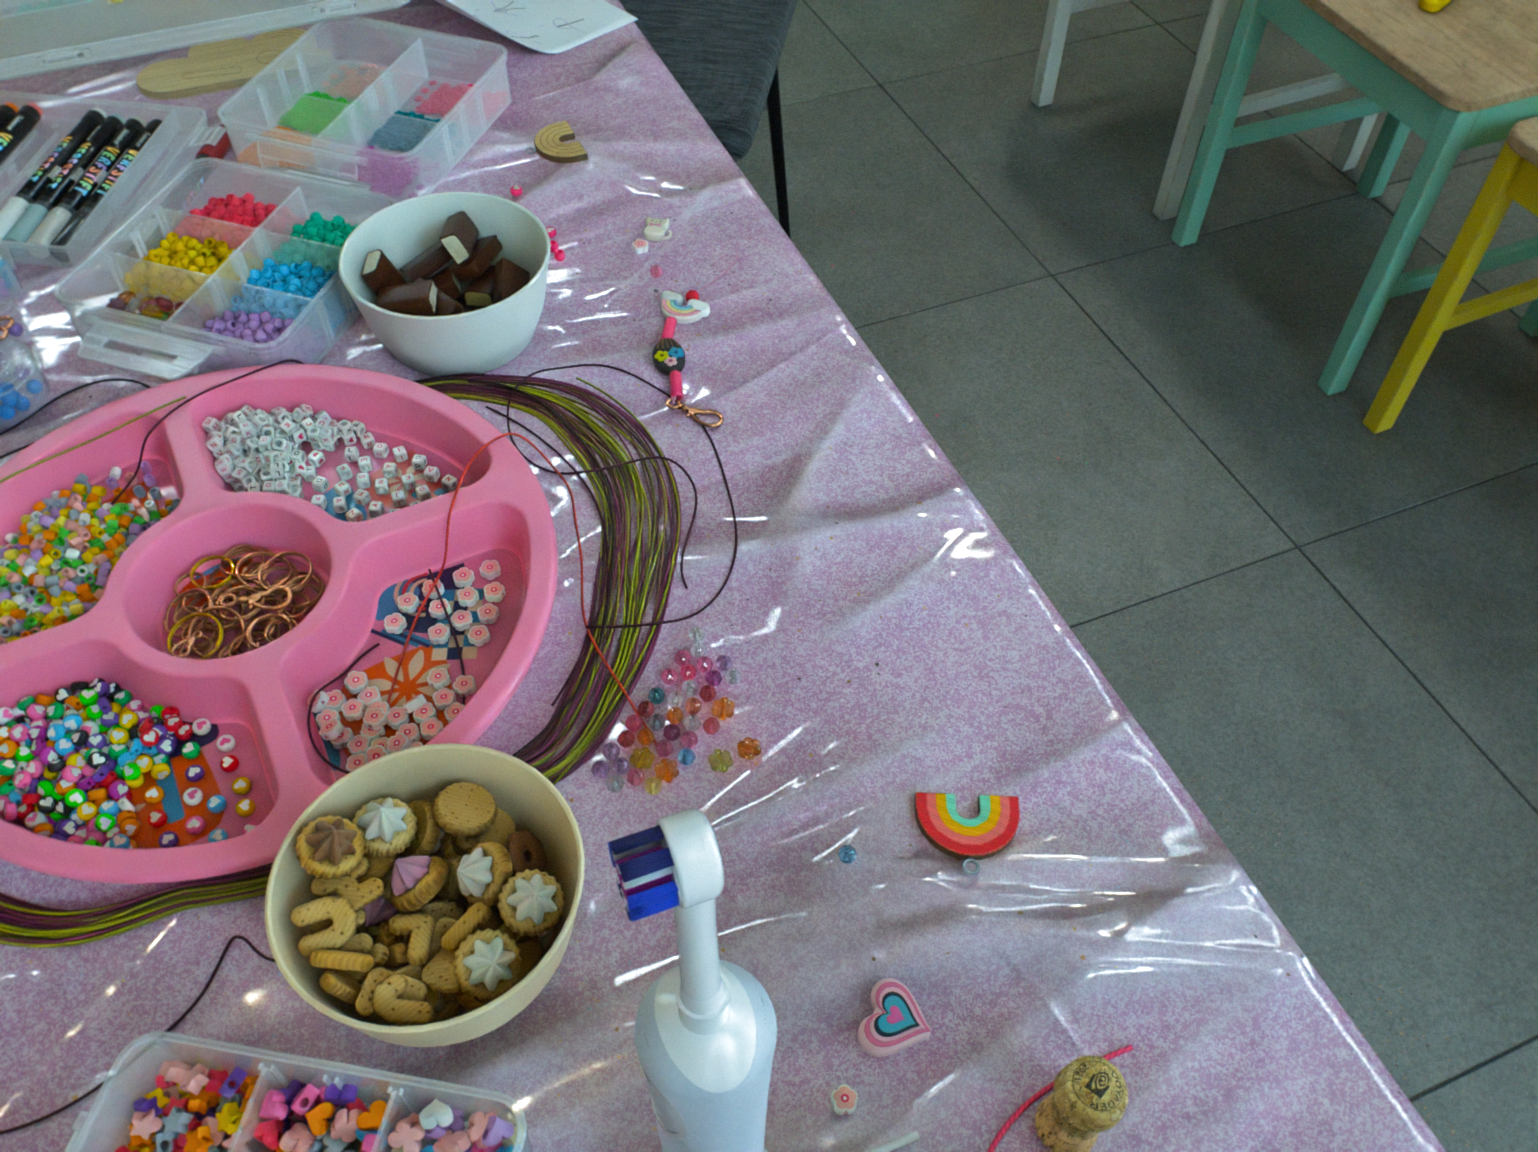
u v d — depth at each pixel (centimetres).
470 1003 45.9
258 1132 43.4
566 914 48.7
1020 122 226.3
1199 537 164.7
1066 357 186.6
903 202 210.6
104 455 64.7
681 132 86.4
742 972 30.5
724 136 141.5
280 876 46.1
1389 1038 124.0
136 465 65.6
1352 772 142.8
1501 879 134.8
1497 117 151.5
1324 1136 45.8
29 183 79.2
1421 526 166.5
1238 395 181.9
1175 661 152.2
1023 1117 46.1
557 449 67.2
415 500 64.3
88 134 83.5
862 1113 46.1
